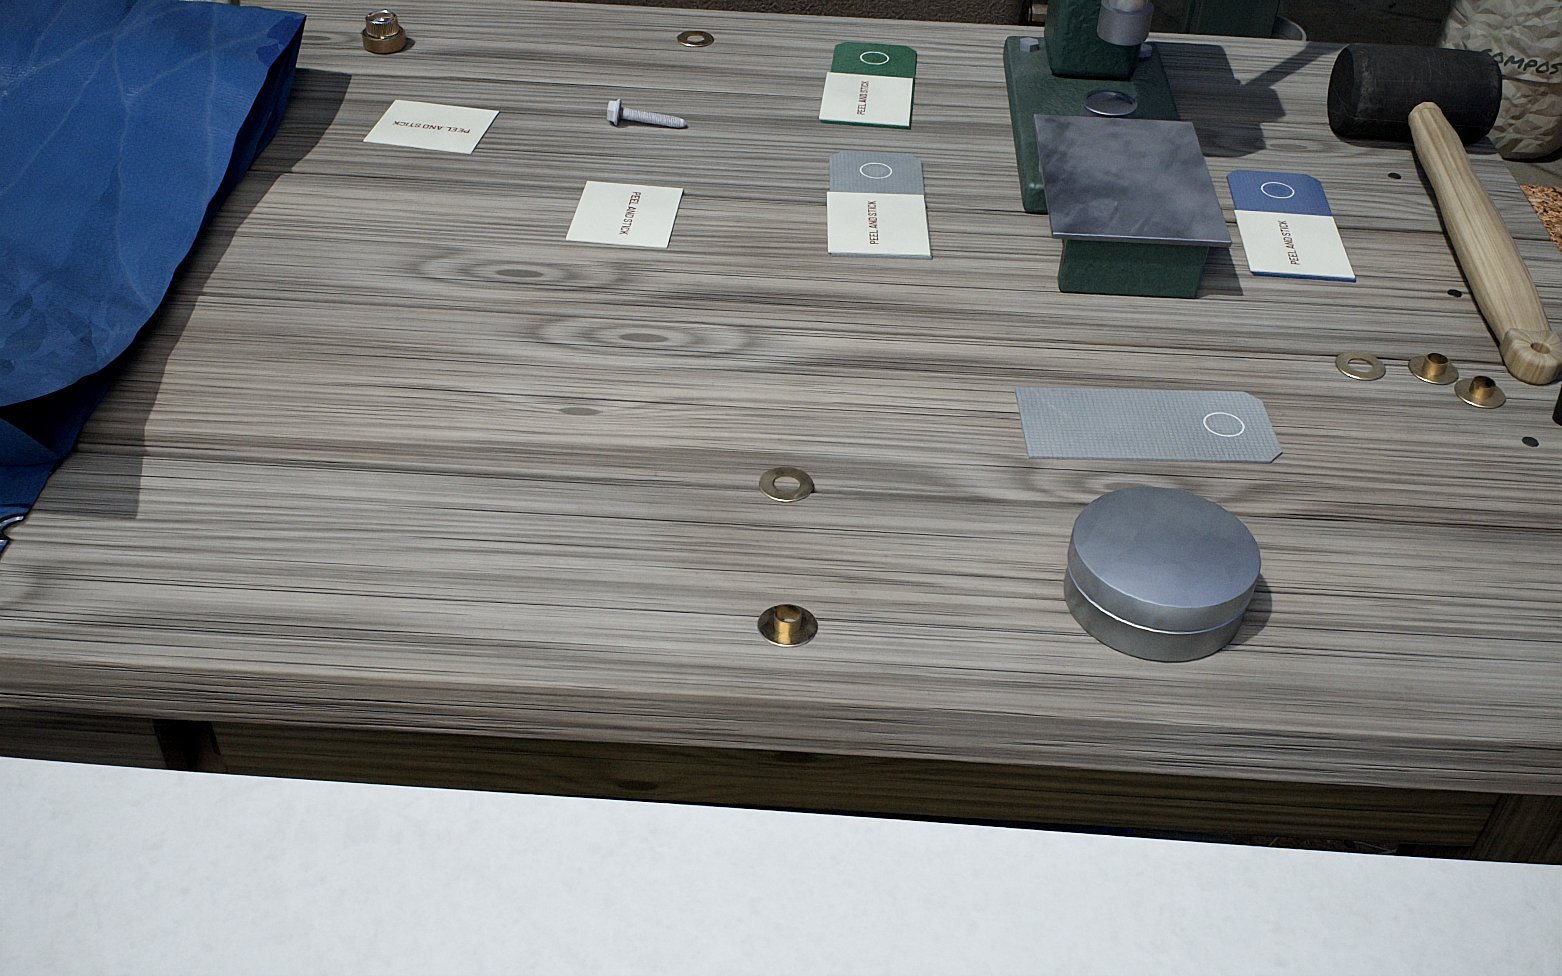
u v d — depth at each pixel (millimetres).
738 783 769
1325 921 606
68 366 759
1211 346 880
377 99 1069
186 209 905
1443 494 784
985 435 808
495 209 964
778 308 892
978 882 614
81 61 966
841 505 761
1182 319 897
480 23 1169
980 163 1031
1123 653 691
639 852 619
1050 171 936
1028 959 589
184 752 824
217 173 931
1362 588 729
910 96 1095
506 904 599
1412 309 914
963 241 955
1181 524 704
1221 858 627
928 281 919
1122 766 683
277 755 770
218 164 935
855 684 671
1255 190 1012
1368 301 919
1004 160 1036
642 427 803
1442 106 1037
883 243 944
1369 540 755
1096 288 910
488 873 609
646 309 886
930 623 701
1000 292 913
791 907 602
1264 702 672
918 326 883
